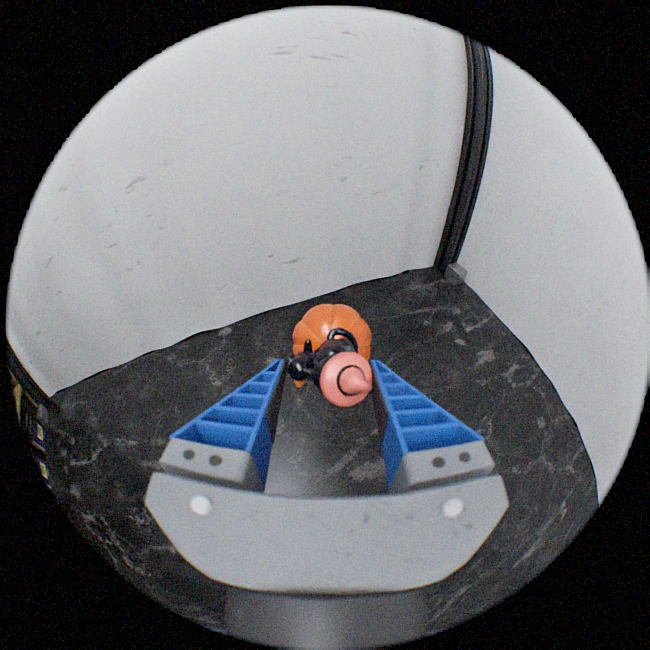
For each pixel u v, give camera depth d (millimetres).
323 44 138
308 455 294
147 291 309
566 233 241
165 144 180
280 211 330
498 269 430
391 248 479
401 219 433
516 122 209
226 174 256
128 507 192
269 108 207
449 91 232
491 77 158
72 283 210
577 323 269
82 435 244
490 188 365
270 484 265
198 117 176
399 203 404
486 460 62
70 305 226
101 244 214
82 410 278
